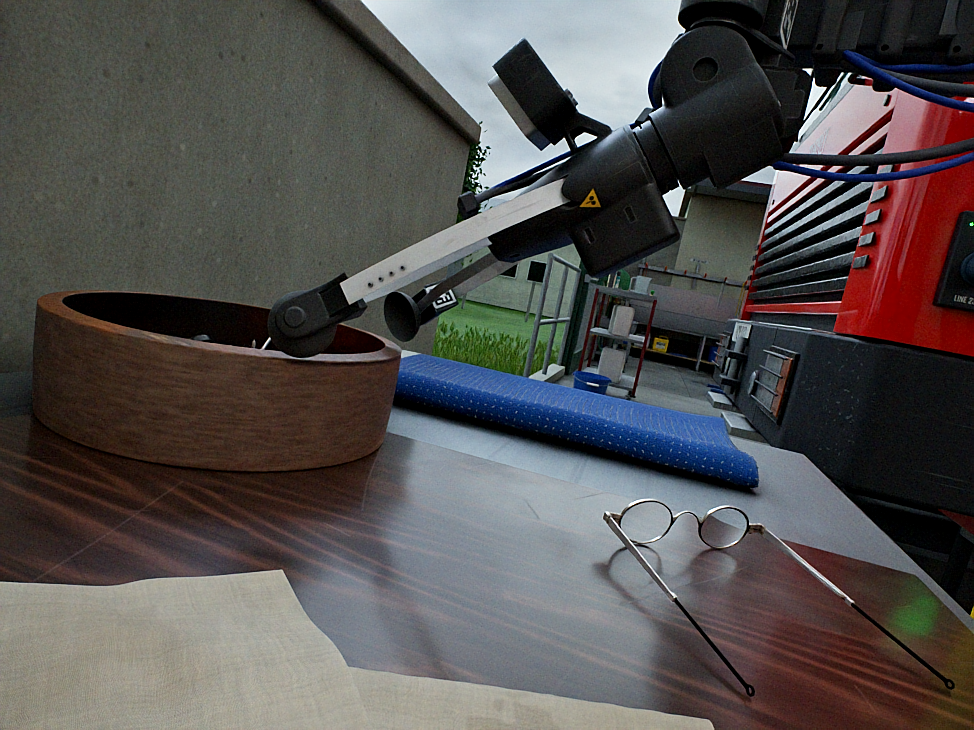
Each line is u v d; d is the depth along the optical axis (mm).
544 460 515
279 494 340
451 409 593
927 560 3290
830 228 2024
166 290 654
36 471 308
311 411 374
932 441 1437
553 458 526
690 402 6068
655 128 339
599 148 322
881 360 1464
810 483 613
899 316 1443
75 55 499
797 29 355
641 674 237
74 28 493
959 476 1427
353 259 1038
